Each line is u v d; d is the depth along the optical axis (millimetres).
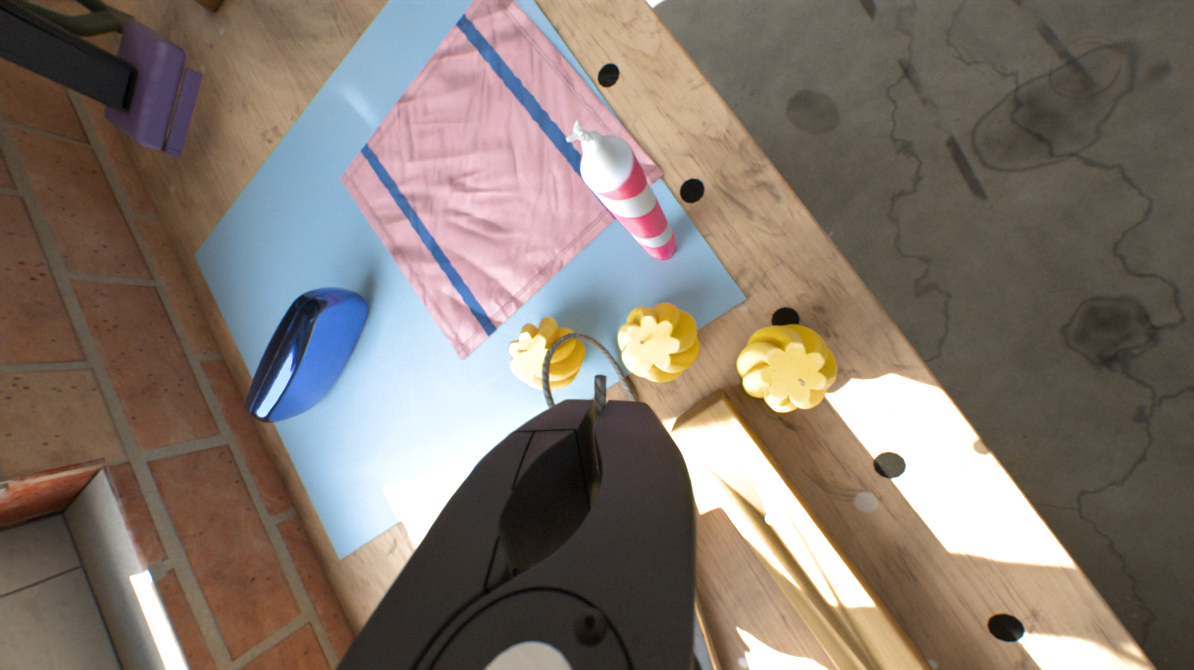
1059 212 866
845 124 991
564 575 77
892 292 977
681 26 1108
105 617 363
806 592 233
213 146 460
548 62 313
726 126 275
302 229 416
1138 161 820
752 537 242
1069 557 226
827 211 1014
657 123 290
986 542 238
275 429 449
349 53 382
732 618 291
